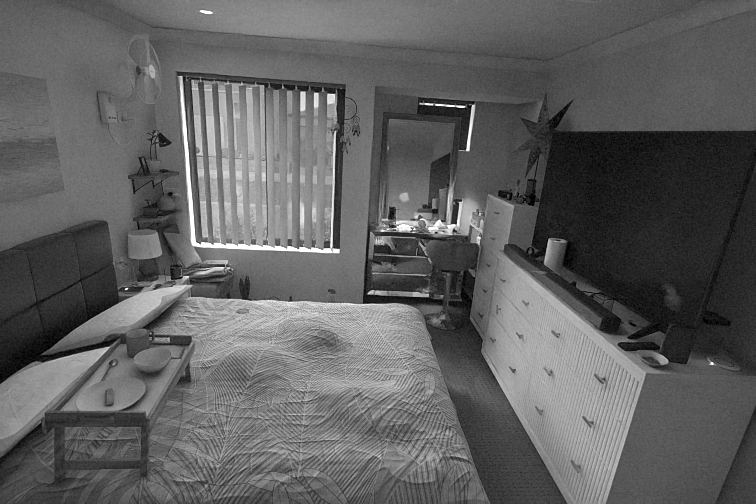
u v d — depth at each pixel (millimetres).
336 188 3713
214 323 2305
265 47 3177
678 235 1612
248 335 2187
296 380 1825
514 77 3361
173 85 3229
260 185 3535
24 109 1947
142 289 2810
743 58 1671
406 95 3905
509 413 2624
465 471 1408
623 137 1970
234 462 1366
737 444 1586
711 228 1465
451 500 1304
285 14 2456
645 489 1632
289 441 1477
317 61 3237
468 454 1520
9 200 1886
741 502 1595
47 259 2032
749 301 1600
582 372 1867
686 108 1949
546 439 2166
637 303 1822
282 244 3756
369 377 1899
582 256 2270
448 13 2217
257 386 1743
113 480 1279
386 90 3582
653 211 1751
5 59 1868
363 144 3455
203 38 3125
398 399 1692
